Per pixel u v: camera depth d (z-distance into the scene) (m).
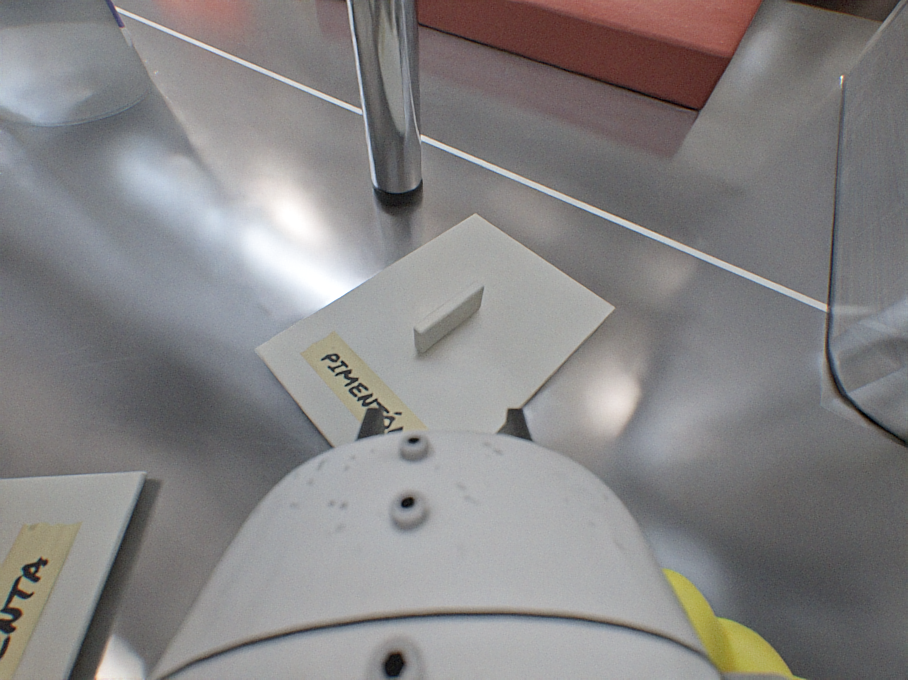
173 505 0.130
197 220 0.213
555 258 0.213
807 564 0.132
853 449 0.158
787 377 0.176
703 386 0.171
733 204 0.255
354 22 0.159
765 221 0.246
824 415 0.166
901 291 0.158
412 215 0.227
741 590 0.126
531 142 0.286
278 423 0.149
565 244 0.221
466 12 0.379
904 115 0.233
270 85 0.313
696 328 0.190
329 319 0.171
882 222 0.196
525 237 0.222
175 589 0.117
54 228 0.203
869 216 0.210
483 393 0.154
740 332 0.191
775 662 0.101
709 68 0.308
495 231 0.213
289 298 0.185
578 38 0.343
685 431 0.158
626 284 0.205
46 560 0.113
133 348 0.164
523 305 0.183
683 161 0.283
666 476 0.146
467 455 0.057
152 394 0.153
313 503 0.052
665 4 0.364
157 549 0.123
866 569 0.132
